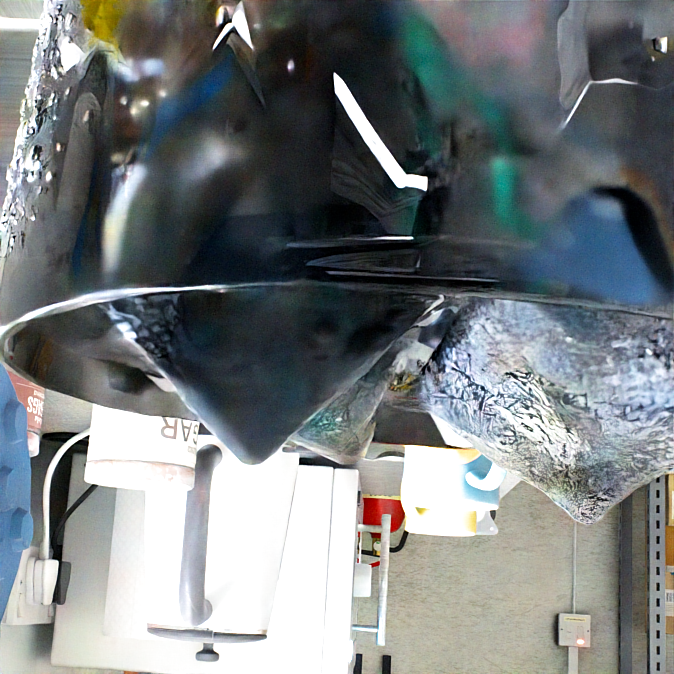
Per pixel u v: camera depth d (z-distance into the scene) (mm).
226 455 1117
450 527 1284
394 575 3394
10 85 758
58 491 1552
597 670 3312
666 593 3201
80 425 1353
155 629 1121
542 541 3397
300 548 1468
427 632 3355
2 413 79
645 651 3318
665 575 3211
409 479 960
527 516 3415
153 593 1128
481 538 3407
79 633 1457
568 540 3395
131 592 1328
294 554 1467
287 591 1457
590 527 3400
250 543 1119
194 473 975
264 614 1135
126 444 936
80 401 1179
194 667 1442
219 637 1101
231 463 1118
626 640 3290
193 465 971
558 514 3413
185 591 1036
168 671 1443
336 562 1463
